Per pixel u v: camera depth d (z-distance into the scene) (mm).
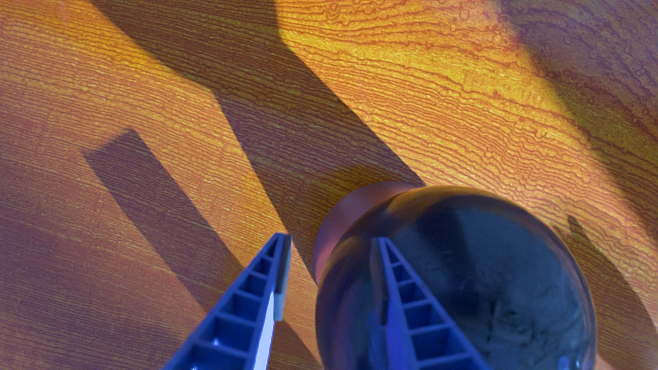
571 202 357
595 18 348
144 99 328
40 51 321
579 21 348
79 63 324
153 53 327
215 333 103
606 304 364
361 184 344
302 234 343
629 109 355
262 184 338
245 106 334
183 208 335
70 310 334
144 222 334
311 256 345
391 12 337
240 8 329
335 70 337
